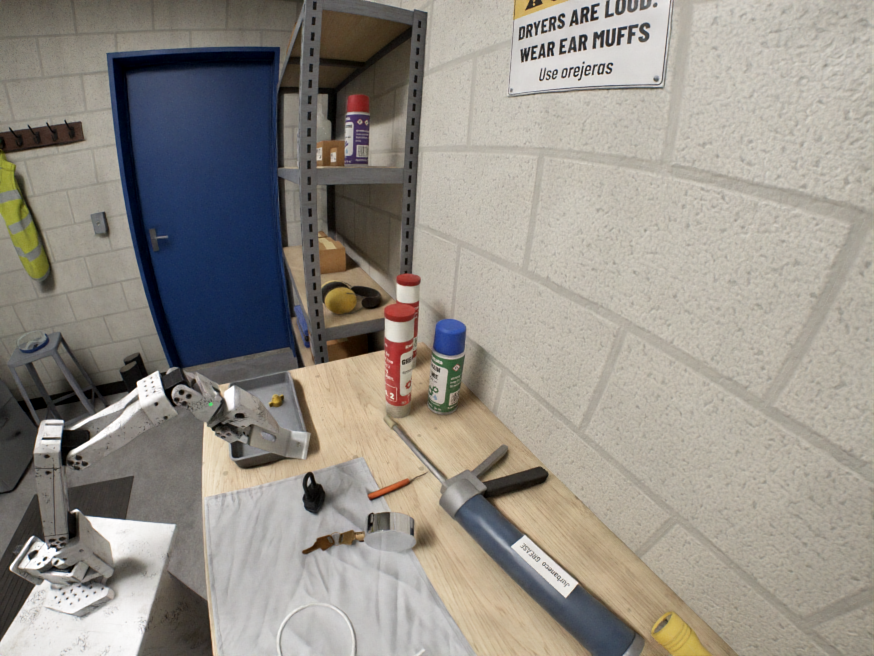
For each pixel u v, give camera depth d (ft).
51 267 3.907
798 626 0.568
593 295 1.387
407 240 2.862
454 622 1.022
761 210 0.686
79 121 3.242
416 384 2.496
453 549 1.345
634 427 1.270
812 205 0.550
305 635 0.909
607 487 1.429
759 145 0.635
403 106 2.599
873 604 0.406
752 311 0.773
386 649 0.904
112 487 3.620
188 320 6.396
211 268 6.231
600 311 1.367
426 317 2.952
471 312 2.306
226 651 0.780
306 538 1.316
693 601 0.948
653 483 1.183
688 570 0.991
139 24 3.079
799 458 0.643
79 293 4.404
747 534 0.780
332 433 1.973
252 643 0.833
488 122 1.733
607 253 1.276
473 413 2.240
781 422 0.701
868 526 0.451
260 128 5.460
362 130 2.465
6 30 2.091
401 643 0.931
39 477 0.547
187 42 3.632
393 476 1.724
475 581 1.197
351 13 1.718
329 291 2.994
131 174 4.405
